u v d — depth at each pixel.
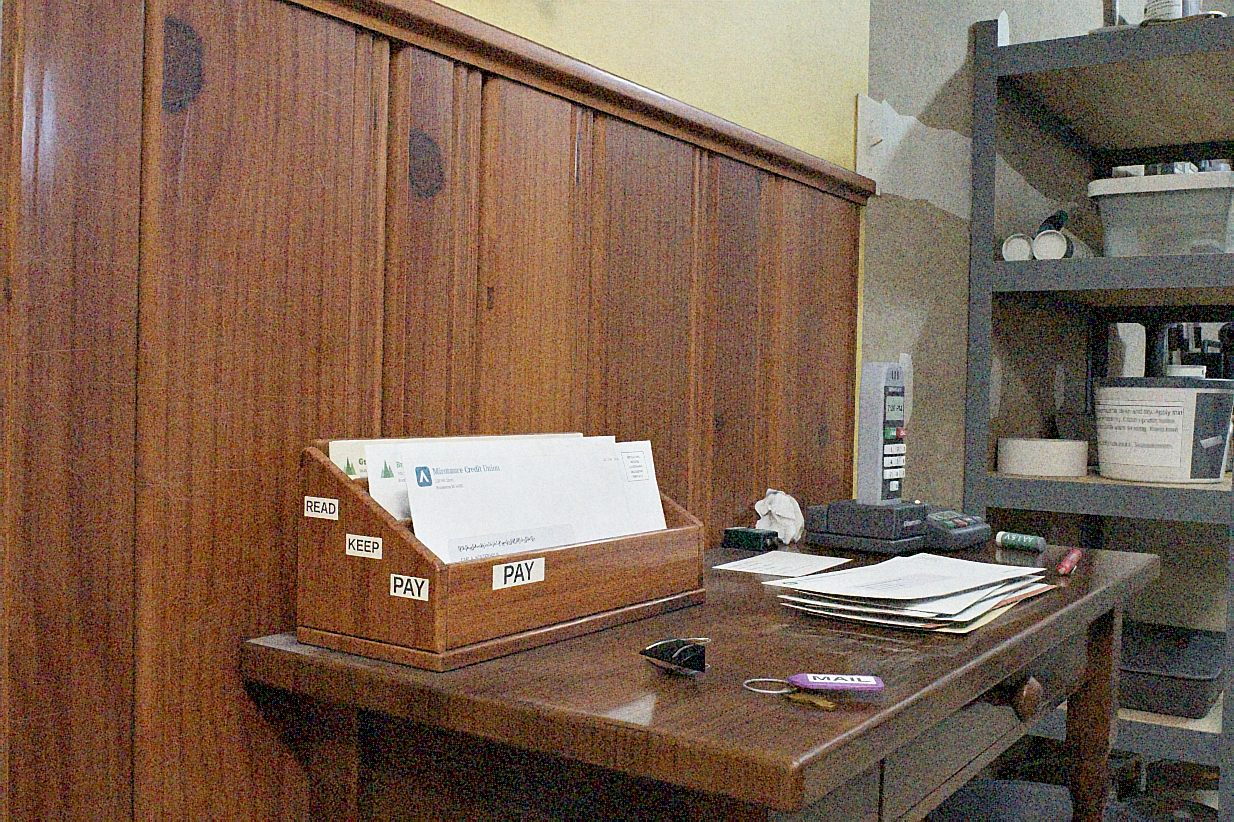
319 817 0.675
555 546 0.690
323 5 0.709
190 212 0.642
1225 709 1.577
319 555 0.655
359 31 0.742
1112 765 2.038
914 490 1.612
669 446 1.057
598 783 0.579
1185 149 2.329
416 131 0.782
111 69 0.597
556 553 0.686
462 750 0.629
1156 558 1.120
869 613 0.769
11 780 0.565
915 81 1.573
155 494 0.629
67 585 0.586
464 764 0.628
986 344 1.761
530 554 0.667
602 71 0.931
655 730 0.516
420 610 0.612
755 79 1.202
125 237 0.607
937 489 1.689
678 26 1.078
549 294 0.906
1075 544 2.384
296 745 0.714
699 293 1.097
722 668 0.631
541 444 0.785
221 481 0.664
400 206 0.776
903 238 1.551
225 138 0.659
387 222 0.777
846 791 0.616
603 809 0.577
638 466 0.815
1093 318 2.428
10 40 0.559
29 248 0.565
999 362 1.916
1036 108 2.036
